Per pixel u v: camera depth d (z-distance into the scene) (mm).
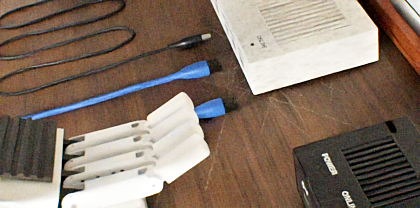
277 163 567
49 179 374
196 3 767
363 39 619
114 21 766
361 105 603
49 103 674
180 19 748
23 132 418
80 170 409
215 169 573
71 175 402
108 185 382
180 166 384
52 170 384
